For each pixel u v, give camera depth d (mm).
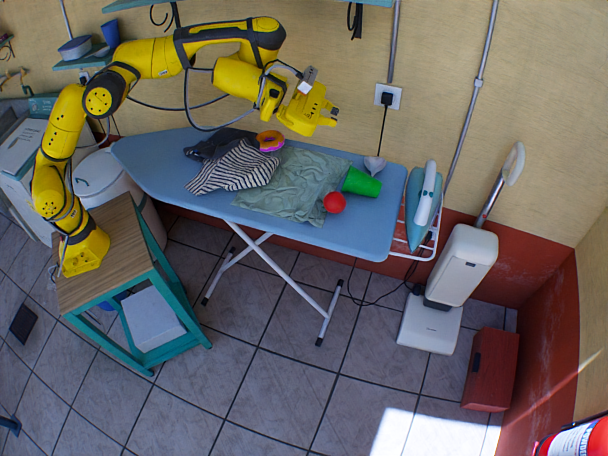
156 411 1420
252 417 1427
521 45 733
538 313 1398
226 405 1460
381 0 617
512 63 791
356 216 992
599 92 689
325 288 1835
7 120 1793
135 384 1500
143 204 1668
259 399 1483
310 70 759
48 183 729
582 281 1054
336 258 1903
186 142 1224
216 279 1853
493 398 1279
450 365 1537
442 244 1514
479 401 1281
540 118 877
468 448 1257
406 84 1003
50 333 1635
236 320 1733
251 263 1939
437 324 1599
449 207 1333
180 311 1272
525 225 1232
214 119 1410
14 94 1764
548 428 887
